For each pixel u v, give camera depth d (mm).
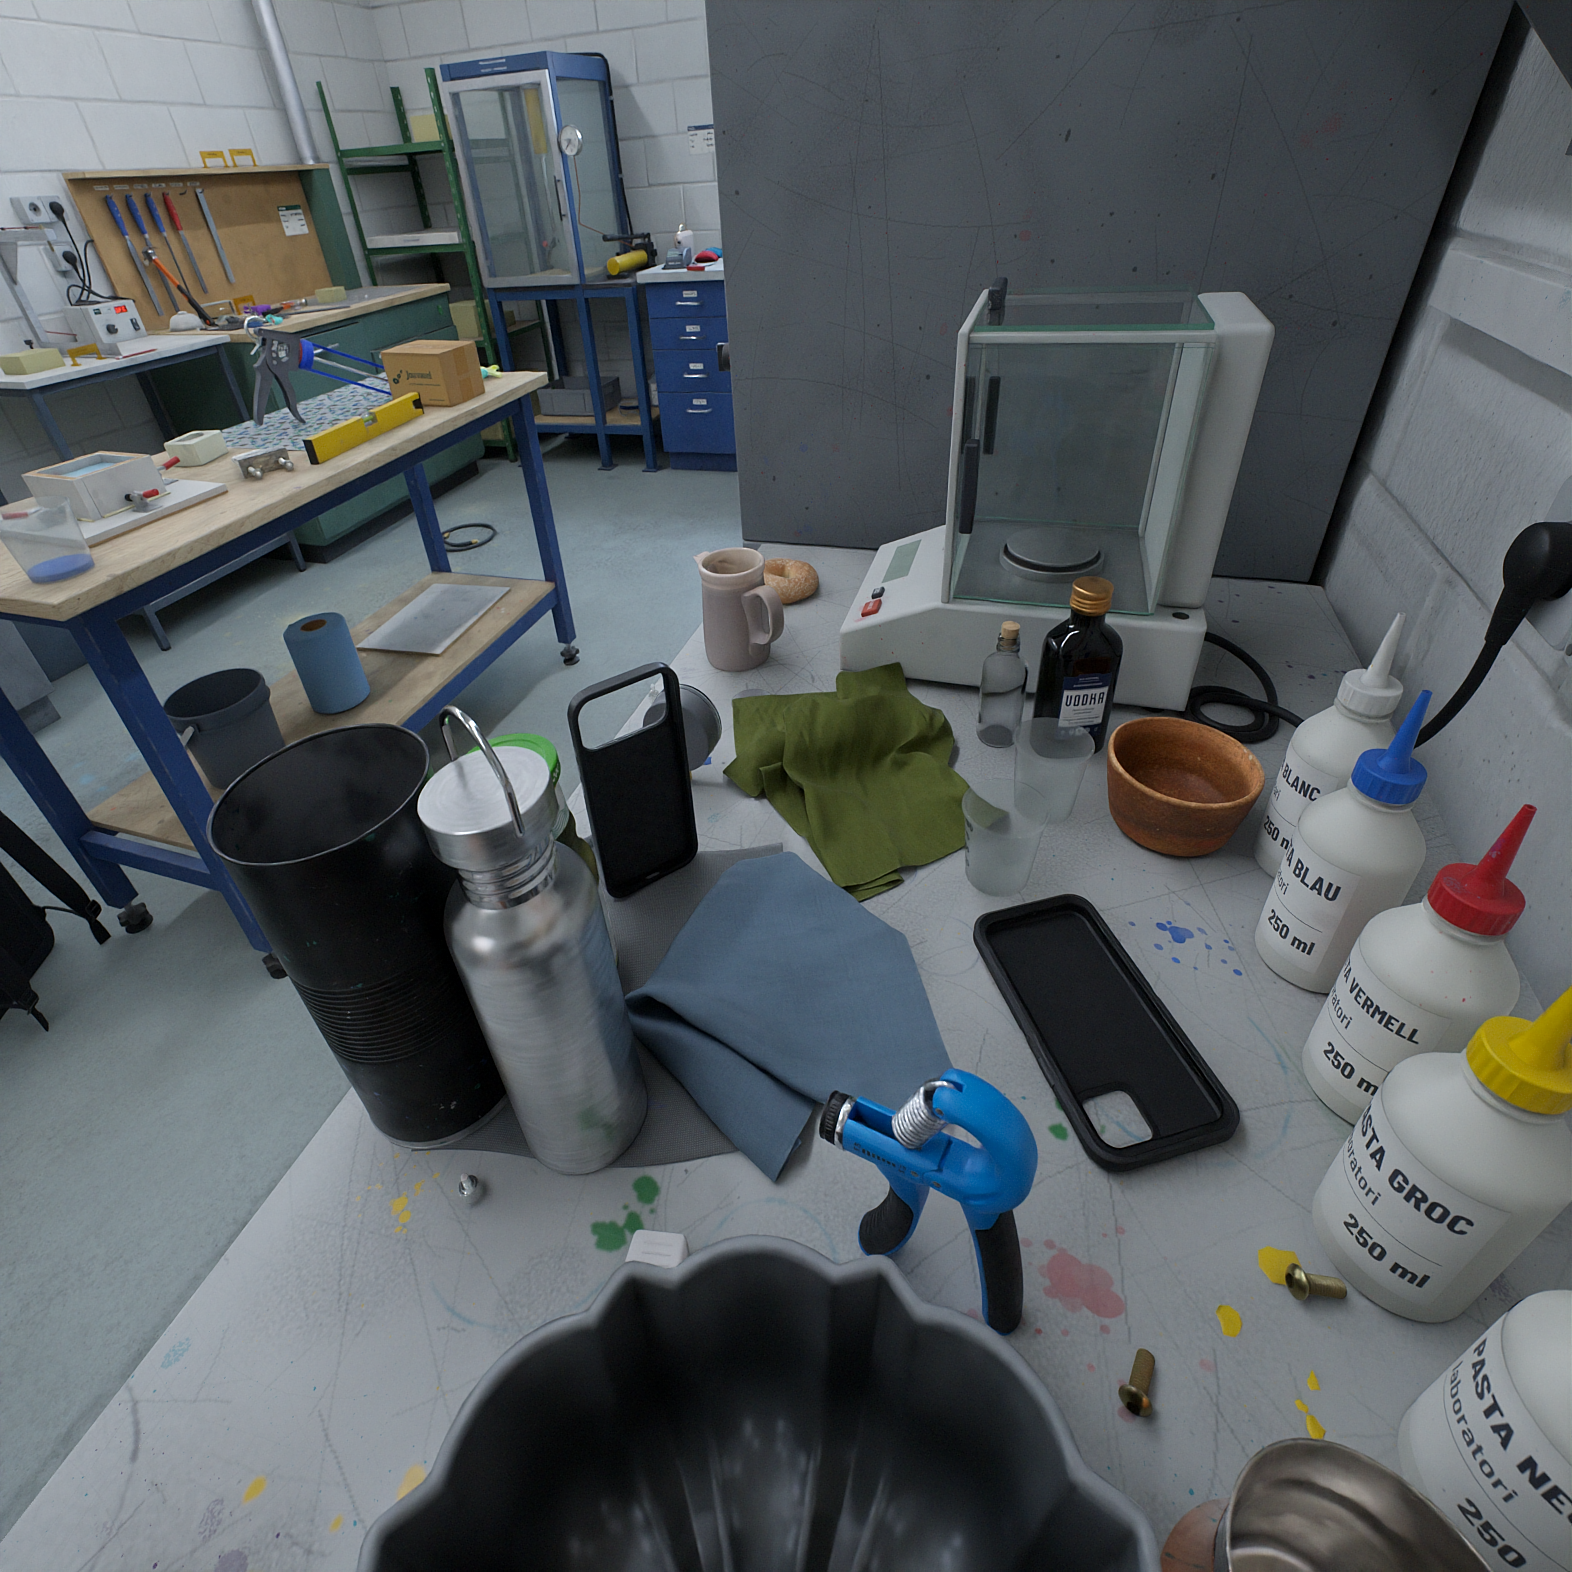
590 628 3018
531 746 456
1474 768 609
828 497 1095
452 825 316
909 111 842
